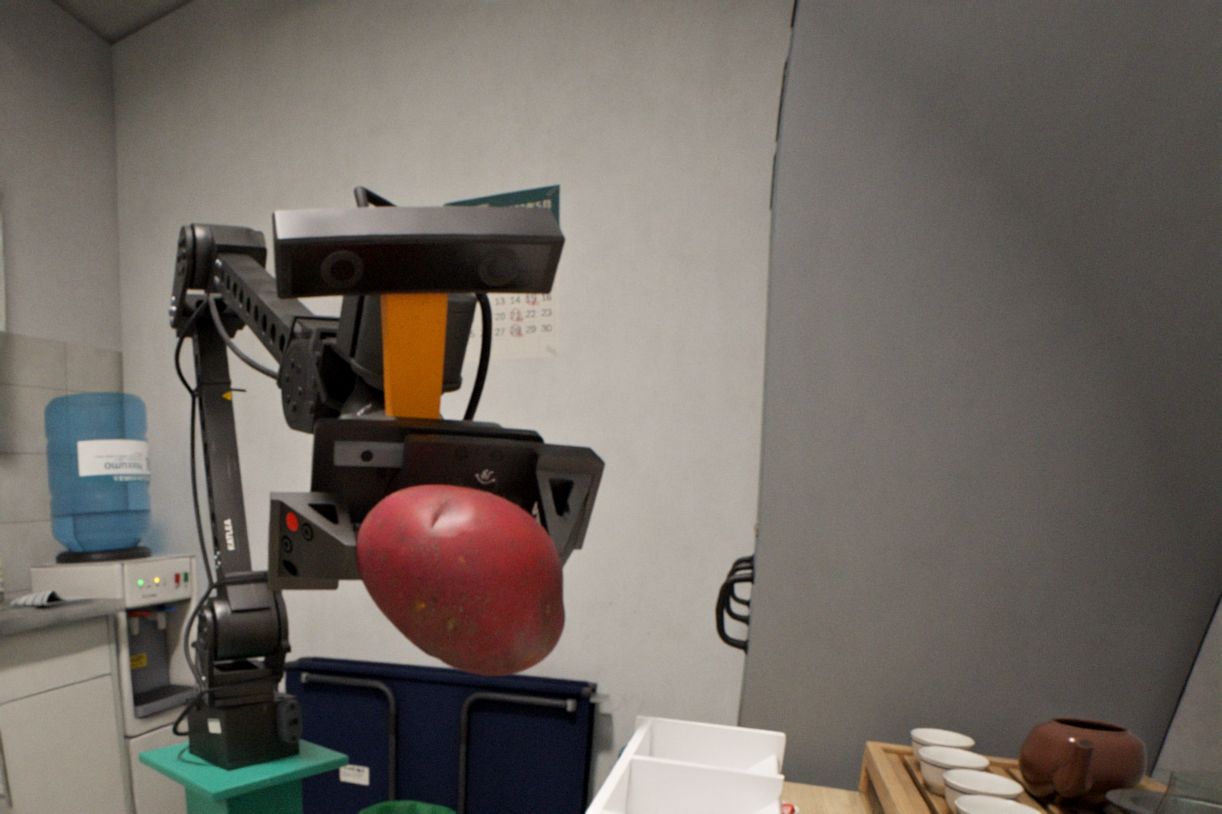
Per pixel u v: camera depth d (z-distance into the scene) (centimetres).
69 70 190.5
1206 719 62.5
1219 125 56.2
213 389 78.0
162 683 209.3
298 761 84.3
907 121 64.4
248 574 77.1
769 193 136.6
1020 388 65.7
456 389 37.4
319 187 183.8
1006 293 64.3
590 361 165.5
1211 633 63.5
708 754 34.1
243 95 185.7
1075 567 67.3
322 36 170.7
